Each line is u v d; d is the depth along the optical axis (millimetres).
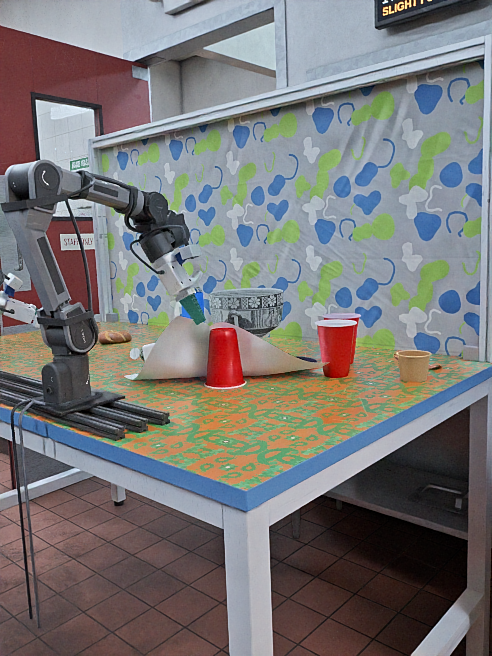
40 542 2258
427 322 1531
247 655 781
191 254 1208
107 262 2434
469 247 1432
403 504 1925
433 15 1962
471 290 1443
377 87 1539
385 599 1820
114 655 1616
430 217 1488
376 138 1560
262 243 1871
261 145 1823
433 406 1135
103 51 3173
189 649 1628
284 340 1822
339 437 910
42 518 2460
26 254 1012
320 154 1683
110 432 943
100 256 2409
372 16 2108
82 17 3259
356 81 1534
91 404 1059
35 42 2560
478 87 1370
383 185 1564
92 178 1045
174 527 2337
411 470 2203
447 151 1438
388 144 1539
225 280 2003
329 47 2242
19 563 2111
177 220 1283
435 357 1481
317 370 1384
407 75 1467
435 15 1957
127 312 2401
